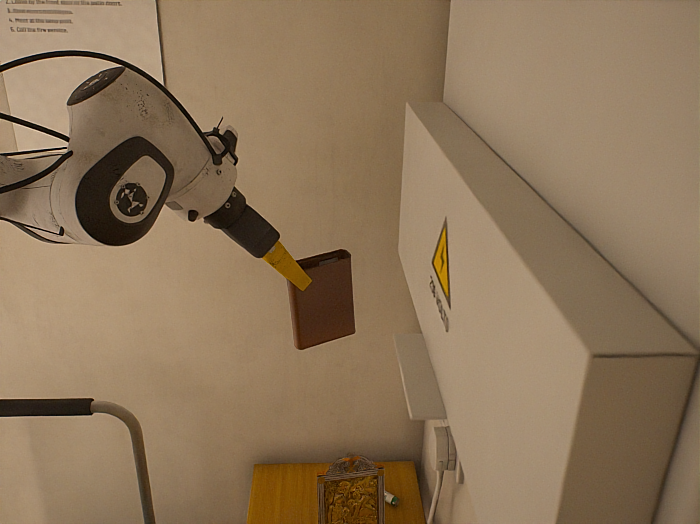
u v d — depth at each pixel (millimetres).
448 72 442
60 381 1042
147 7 813
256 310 1005
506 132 306
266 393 1071
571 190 228
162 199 639
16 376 1034
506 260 213
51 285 970
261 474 1085
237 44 840
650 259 174
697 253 152
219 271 974
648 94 174
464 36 393
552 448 171
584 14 216
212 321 1009
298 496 1040
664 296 167
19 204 654
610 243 197
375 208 944
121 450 1106
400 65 861
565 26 233
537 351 183
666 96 165
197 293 988
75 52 573
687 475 157
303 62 853
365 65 858
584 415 155
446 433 820
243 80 859
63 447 1097
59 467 1115
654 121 171
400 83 870
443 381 320
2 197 641
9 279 963
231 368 1047
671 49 163
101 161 601
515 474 203
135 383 1051
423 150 379
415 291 412
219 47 840
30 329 1000
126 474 1128
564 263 195
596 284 182
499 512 221
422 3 830
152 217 634
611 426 157
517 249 205
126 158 607
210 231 946
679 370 151
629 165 185
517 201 250
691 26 154
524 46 279
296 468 1100
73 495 1142
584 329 158
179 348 1027
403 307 1015
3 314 987
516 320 202
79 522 1169
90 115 605
